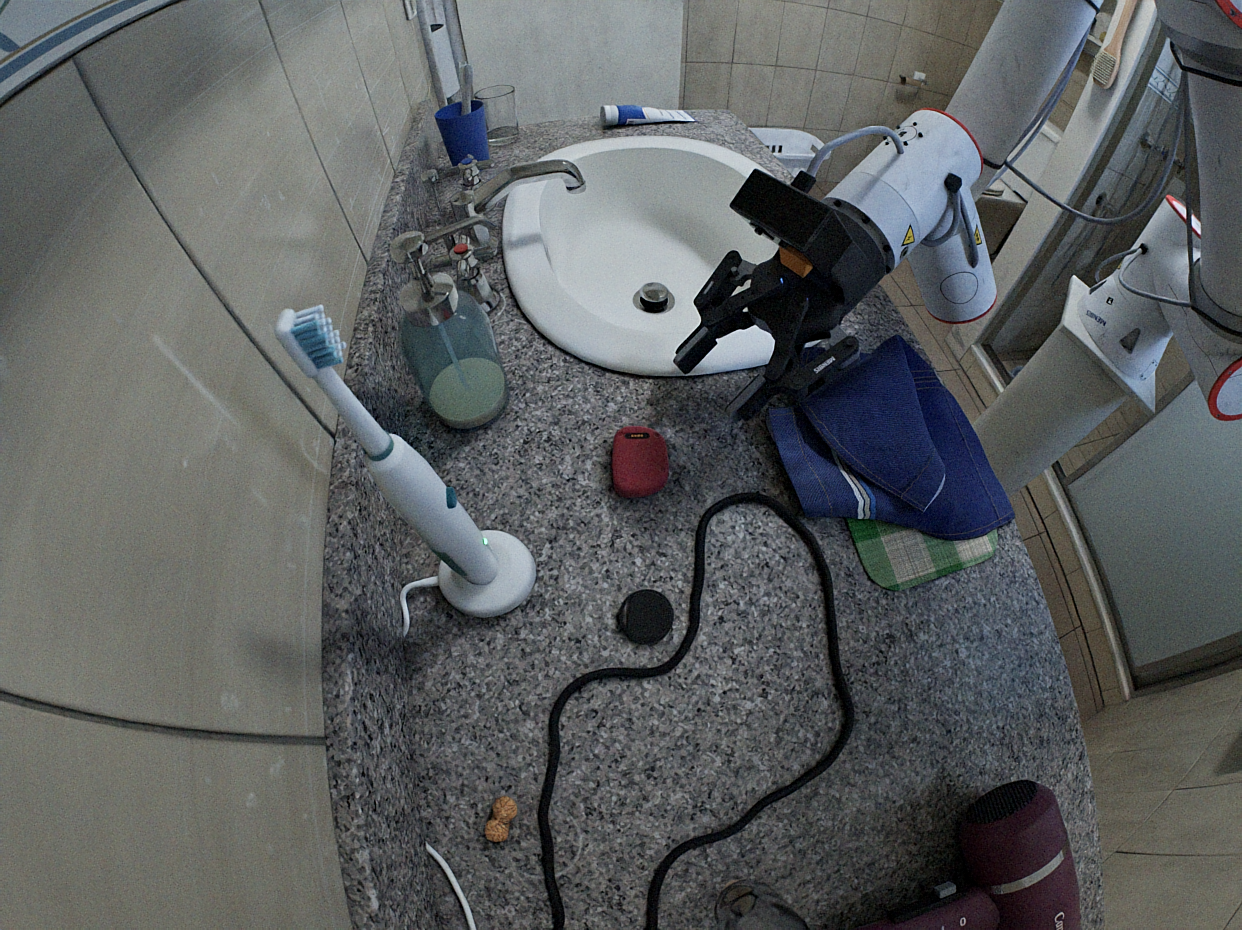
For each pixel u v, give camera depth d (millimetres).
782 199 253
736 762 287
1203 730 414
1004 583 330
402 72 523
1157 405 745
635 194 696
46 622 78
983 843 201
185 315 162
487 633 332
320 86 284
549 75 1350
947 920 186
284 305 255
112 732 92
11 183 54
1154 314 326
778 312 335
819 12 1295
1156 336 340
